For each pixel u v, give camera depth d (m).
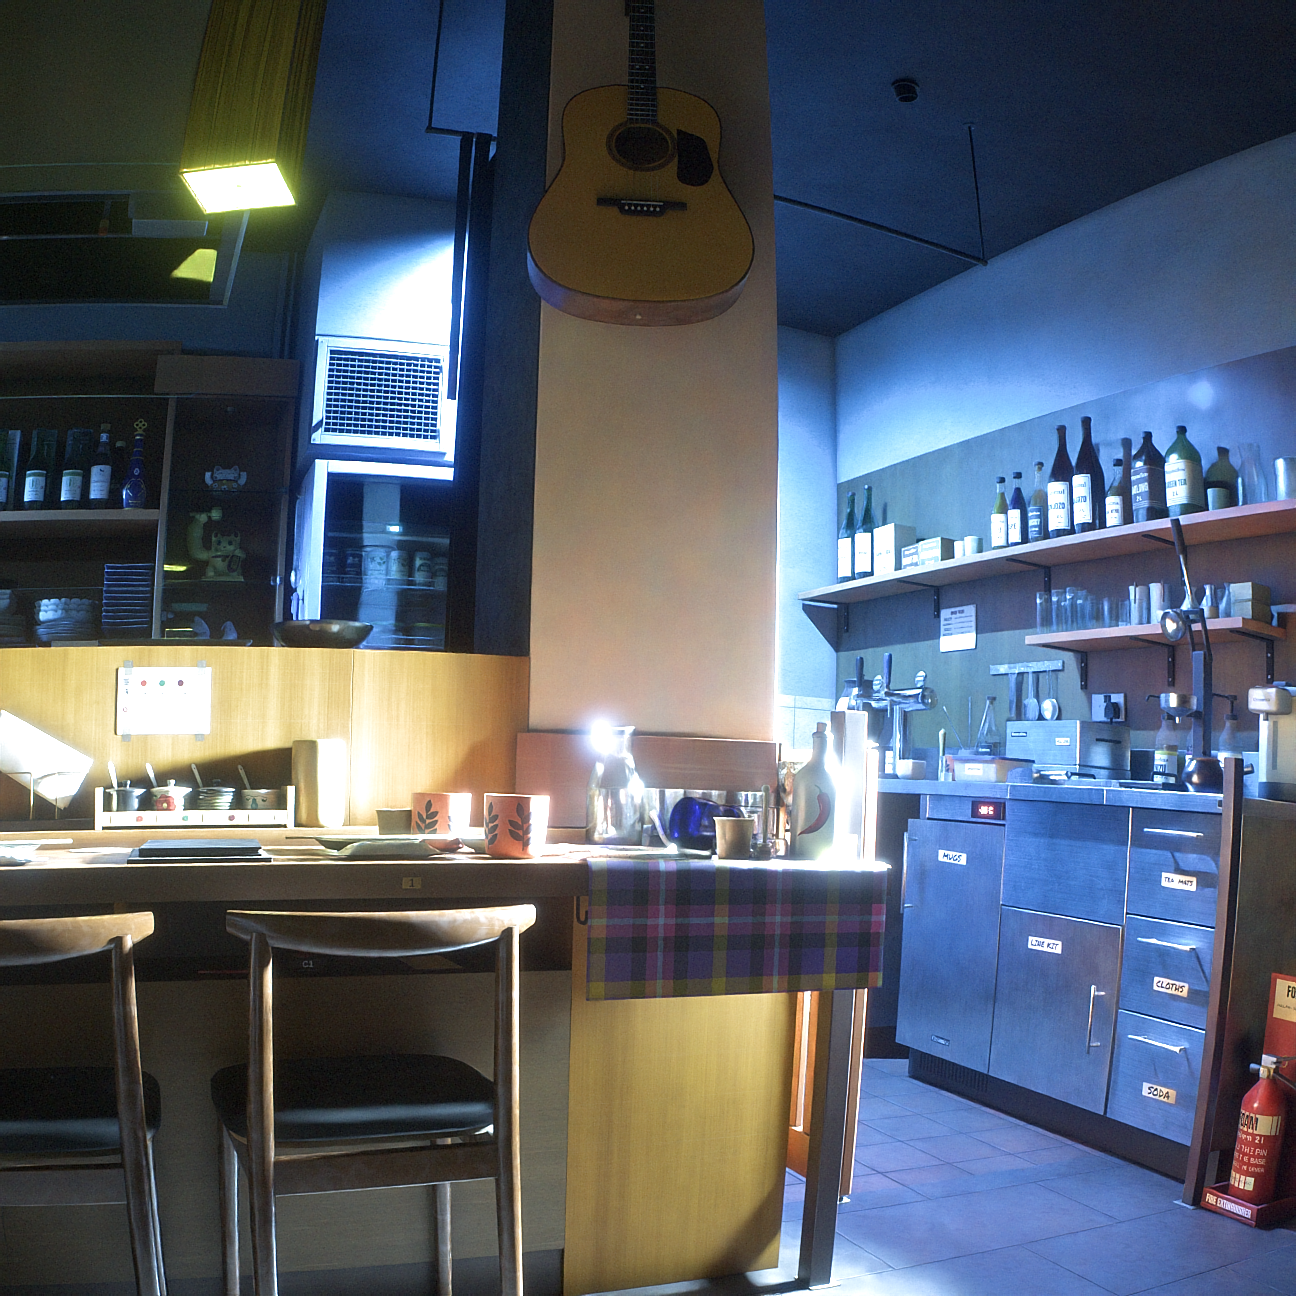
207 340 3.868
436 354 3.602
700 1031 1.997
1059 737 3.270
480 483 2.329
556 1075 1.920
